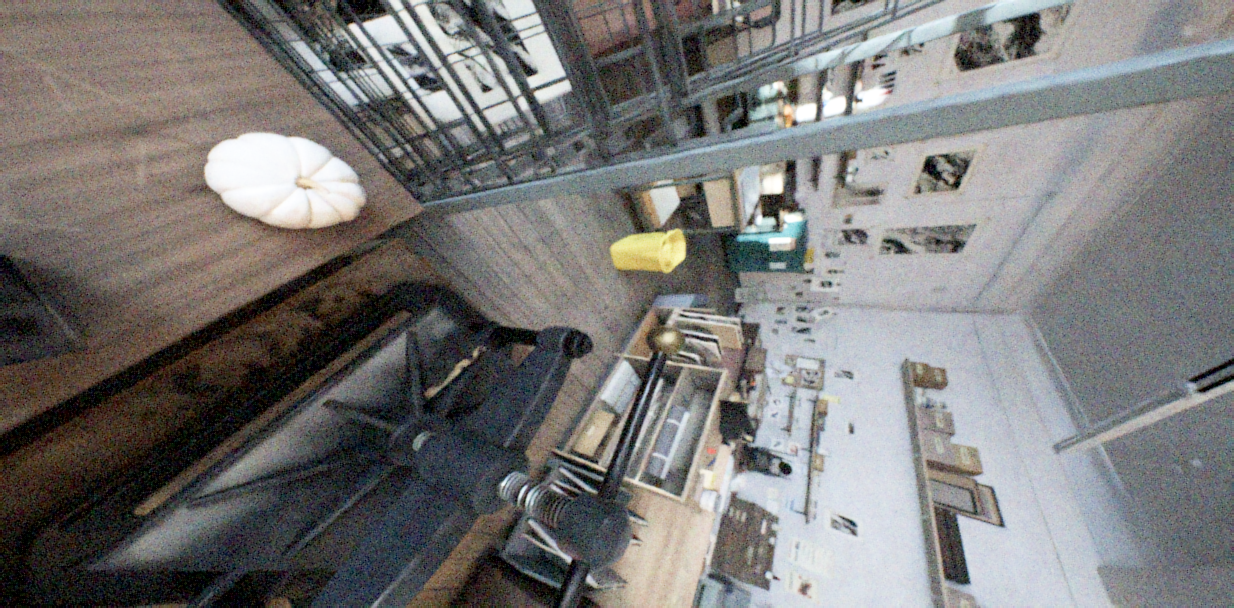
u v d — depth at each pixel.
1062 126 3.067
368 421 0.449
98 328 0.251
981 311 4.931
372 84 0.657
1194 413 2.498
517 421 0.442
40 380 0.234
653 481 2.006
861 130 0.249
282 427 0.394
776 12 3.078
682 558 1.825
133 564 0.313
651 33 1.656
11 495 0.347
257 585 0.469
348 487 0.458
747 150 0.291
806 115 3.727
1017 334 4.534
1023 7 0.456
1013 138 3.259
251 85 0.305
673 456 2.249
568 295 2.117
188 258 0.284
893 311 5.498
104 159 0.247
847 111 3.560
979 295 4.802
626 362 2.613
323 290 0.550
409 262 0.661
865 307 5.741
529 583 1.621
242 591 0.378
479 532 1.692
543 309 1.935
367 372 0.465
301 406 0.407
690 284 4.121
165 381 0.423
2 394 0.223
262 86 0.311
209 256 0.293
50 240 0.232
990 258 4.316
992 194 3.715
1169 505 2.598
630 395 2.700
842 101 3.503
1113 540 2.858
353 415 0.440
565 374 0.535
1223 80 0.173
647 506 2.092
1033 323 4.420
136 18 0.252
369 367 0.466
